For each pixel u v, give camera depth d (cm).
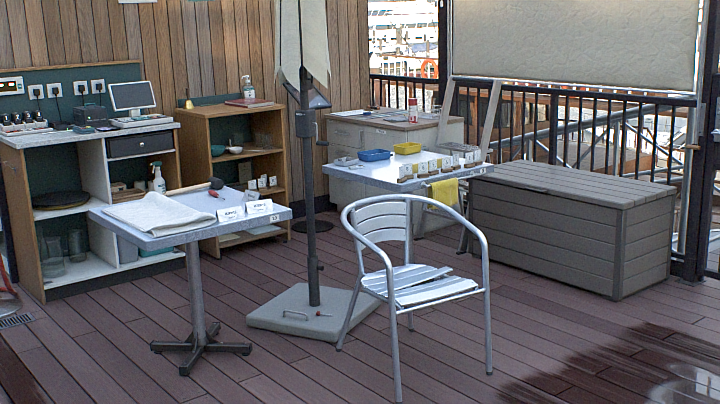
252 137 547.8
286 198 526.1
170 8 502.5
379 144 542.7
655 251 424.6
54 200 452.5
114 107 461.3
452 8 556.5
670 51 422.7
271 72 559.0
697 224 426.6
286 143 578.5
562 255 433.9
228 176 542.8
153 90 505.5
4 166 448.5
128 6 485.1
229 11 529.3
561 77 485.2
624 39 444.7
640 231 410.9
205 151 485.7
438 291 321.4
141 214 338.9
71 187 481.0
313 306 403.4
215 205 354.2
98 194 461.5
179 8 506.4
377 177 400.2
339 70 597.5
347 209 339.4
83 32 470.8
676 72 422.5
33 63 456.0
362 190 568.5
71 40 467.2
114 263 461.3
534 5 491.9
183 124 504.6
